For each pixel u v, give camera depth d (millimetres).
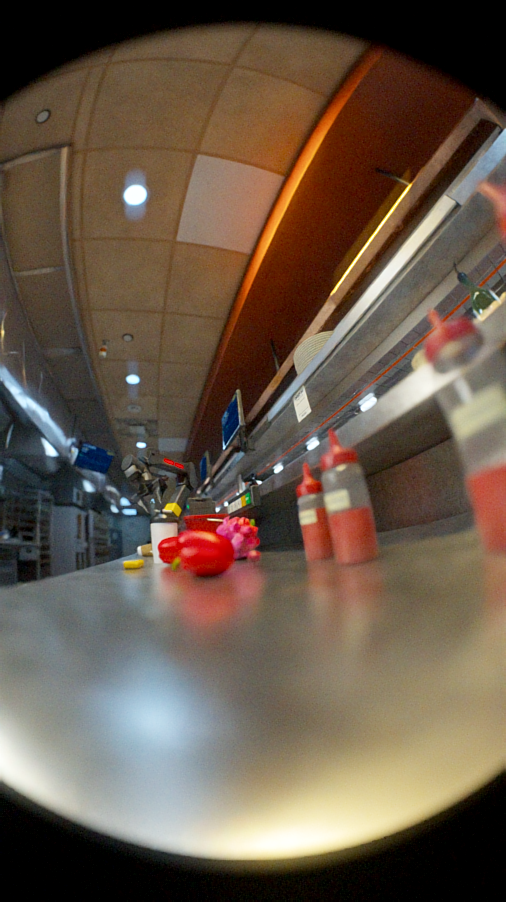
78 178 619
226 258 1382
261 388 2521
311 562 360
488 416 120
